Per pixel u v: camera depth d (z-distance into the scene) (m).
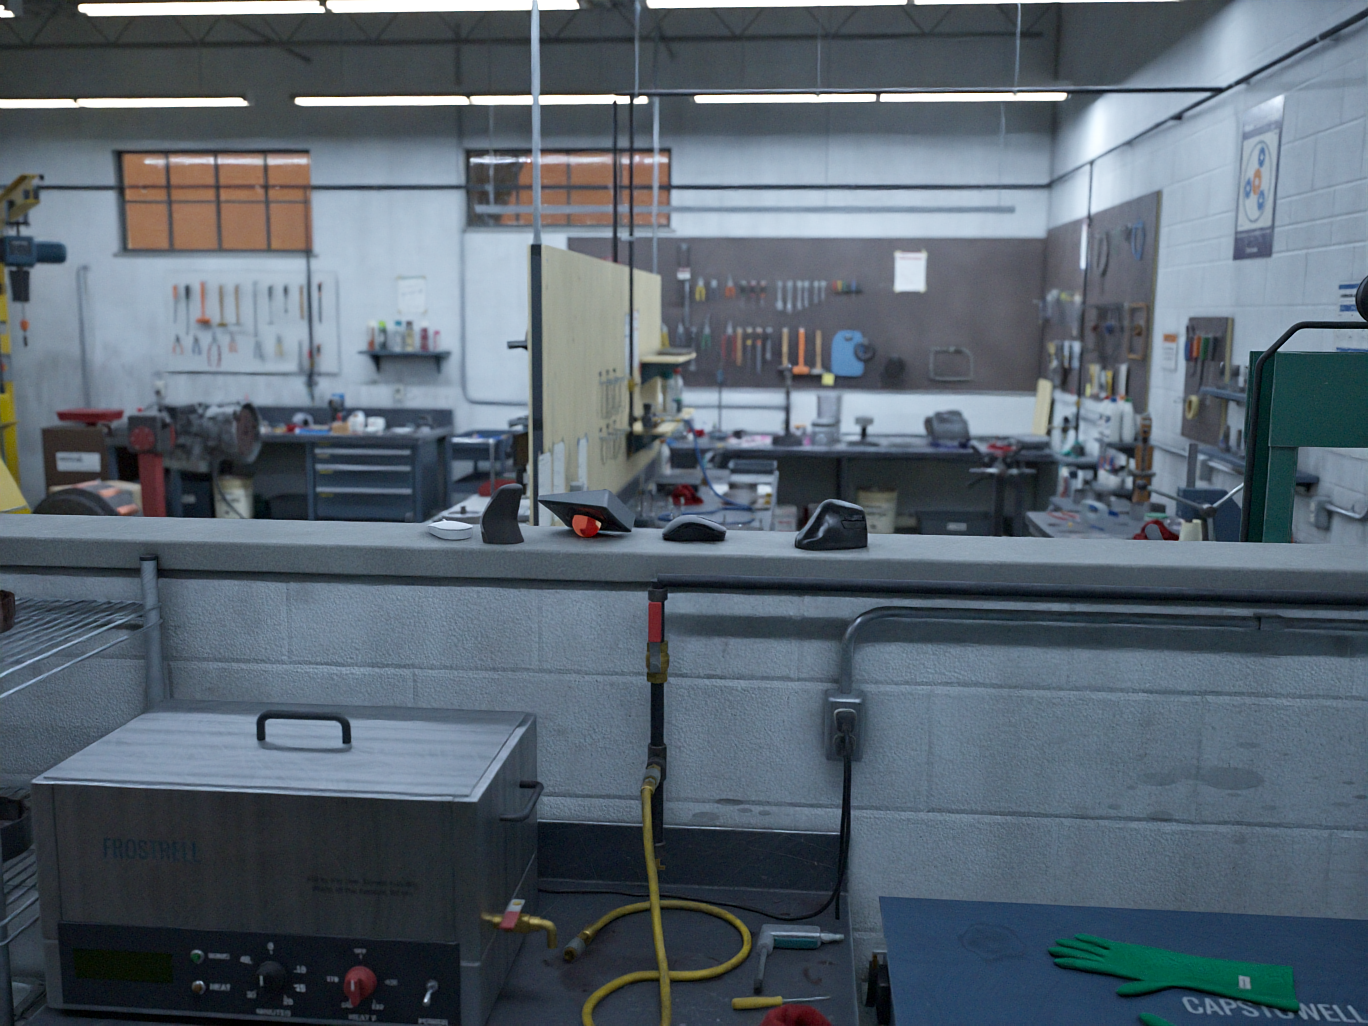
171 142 10.111
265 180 10.172
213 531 2.108
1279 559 1.936
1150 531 2.877
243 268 10.212
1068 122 8.968
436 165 9.945
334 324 10.188
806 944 1.828
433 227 10.022
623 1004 1.685
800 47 9.561
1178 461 6.183
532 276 4.115
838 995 1.712
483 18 9.743
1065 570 1.899
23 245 7.764
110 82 10.085
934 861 1.999
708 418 10.049
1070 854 1.977
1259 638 1.900
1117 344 7.349
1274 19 5.035
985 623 1.935
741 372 9.950
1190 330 5.950
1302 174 4.716
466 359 10.157
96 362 10.444
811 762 1.993
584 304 4.855
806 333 9.858
